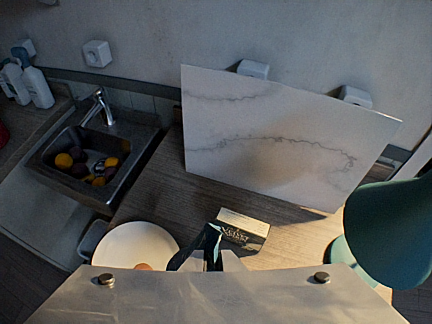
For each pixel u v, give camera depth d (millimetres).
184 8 493
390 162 598
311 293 70
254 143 482
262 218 560
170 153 683
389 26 367
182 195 597
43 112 805
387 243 196
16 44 678
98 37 624
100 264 463
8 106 839
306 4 404
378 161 605
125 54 645
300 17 428
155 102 751
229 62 567
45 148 749
